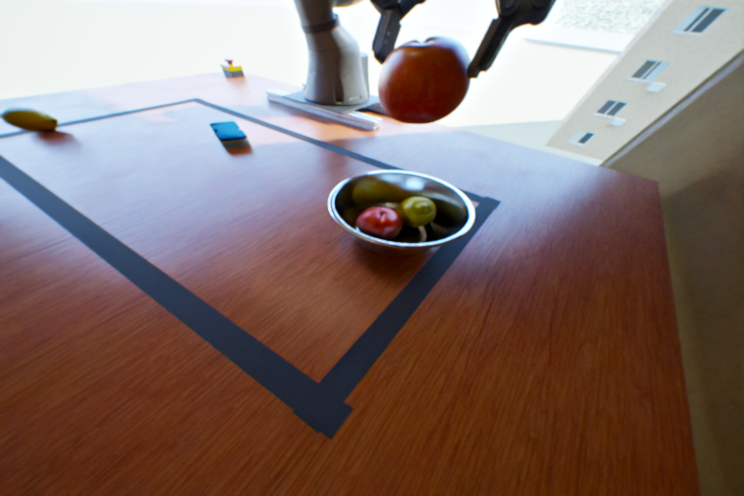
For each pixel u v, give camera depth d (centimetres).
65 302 33.0
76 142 62.4
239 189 53.4
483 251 45.4
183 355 29.5
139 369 28.1
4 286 34.0
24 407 25.0
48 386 26.4
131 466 22.6
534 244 47.8
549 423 27.3
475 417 27.2
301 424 25.6
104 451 23.2
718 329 37.5
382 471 23.6
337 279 38.7
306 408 26.6
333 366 29.8
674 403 29.6
